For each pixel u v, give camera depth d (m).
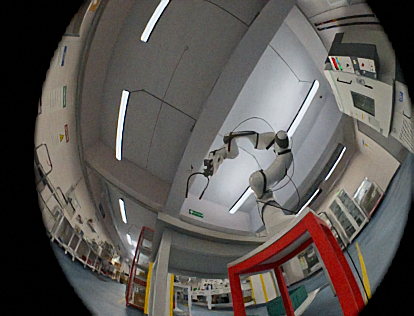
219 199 3.648
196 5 1.318
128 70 1.655
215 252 0.432
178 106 2.283
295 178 2.995
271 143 0.785
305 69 2.139
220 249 0.458
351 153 2.903
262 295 1.791
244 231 3.445
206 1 1.297
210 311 1.982
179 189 2.244
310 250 2.950
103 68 1.272
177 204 2.441
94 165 1.689
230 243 0.510
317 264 2.257
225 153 0.903
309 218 0.221
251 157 3.091
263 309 1.256
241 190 3.591
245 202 3.896
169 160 2.813
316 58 1.840
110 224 3.517
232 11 1.476
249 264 0.295
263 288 1.916
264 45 1.291
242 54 1.345
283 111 2.620
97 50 0.804
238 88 1.568
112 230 3.744
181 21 1.455
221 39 1.777
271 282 2.119
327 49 1.291
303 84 2.325
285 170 0.639
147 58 1.671
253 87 2.306
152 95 2.033
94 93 1.322
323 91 2.422
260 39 1.245
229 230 3.270
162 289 0.197
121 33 1.141
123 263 5.674
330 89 2.282
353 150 2.824
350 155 2.938
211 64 2.001
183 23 1.488
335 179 3.413
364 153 2.250
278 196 3.329
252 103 2.465
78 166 1.317
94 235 2.000
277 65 2.103
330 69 0.925
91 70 0.918
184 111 2.353
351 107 0.985
